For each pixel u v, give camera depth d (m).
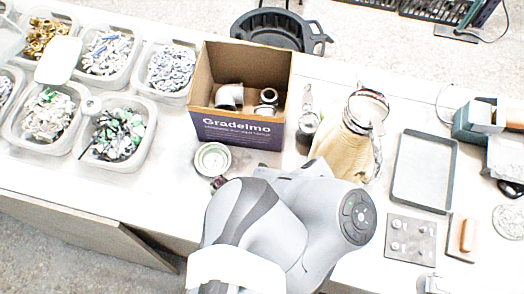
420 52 2.111
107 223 0.936
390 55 2.105
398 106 1.059
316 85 1.089
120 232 0.991
